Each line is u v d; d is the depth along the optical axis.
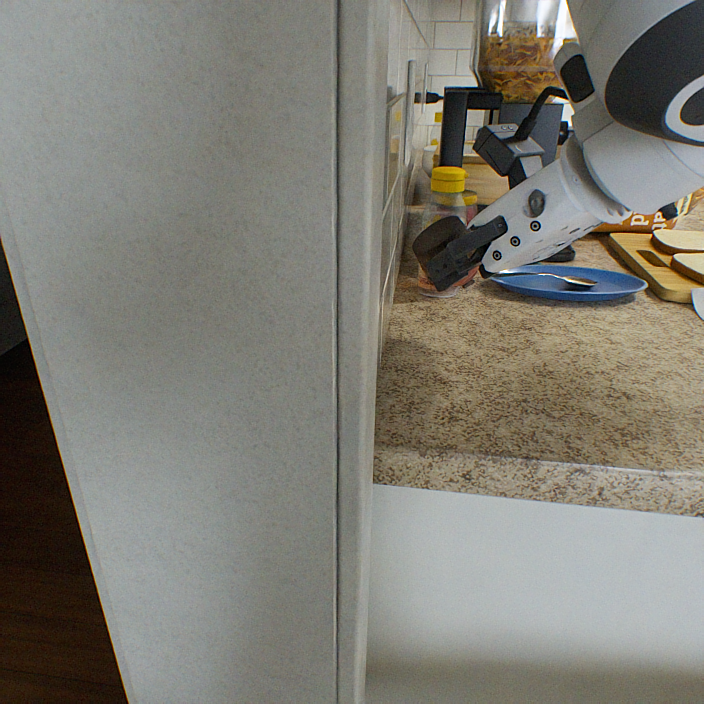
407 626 0.509
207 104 0.236
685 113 0.274
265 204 0.251
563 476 0.413
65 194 0.262
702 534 0.418
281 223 0.254
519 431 0.441
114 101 0.240
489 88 0.787
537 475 0.416
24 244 0.277
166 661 0.415
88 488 0.346
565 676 0.508
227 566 0.360
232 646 0.396
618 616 0.467
